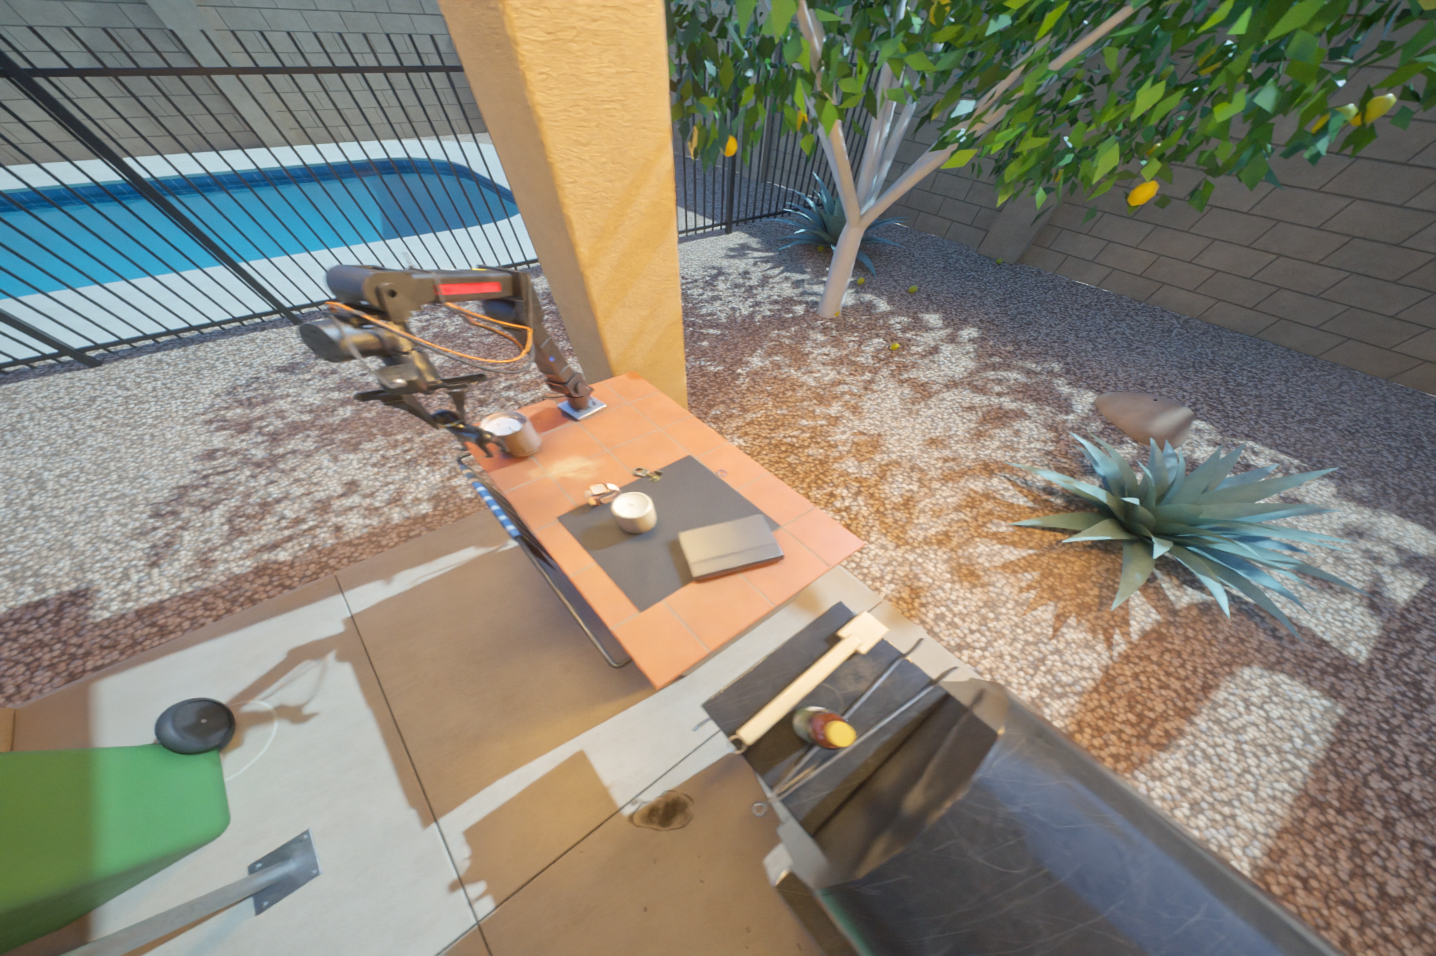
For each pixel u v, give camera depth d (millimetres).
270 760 1227
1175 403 2343
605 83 715
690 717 1347
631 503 798
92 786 943
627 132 792
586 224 882
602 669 1432
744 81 1516
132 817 964
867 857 462
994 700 593
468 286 624
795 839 614
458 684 1382
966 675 1470
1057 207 3536
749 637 1526
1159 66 2711
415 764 1236
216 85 1911
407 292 541
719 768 1261
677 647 706
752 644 1510
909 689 717
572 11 626
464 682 1387
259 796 1172
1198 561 1592
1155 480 1784
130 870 937
